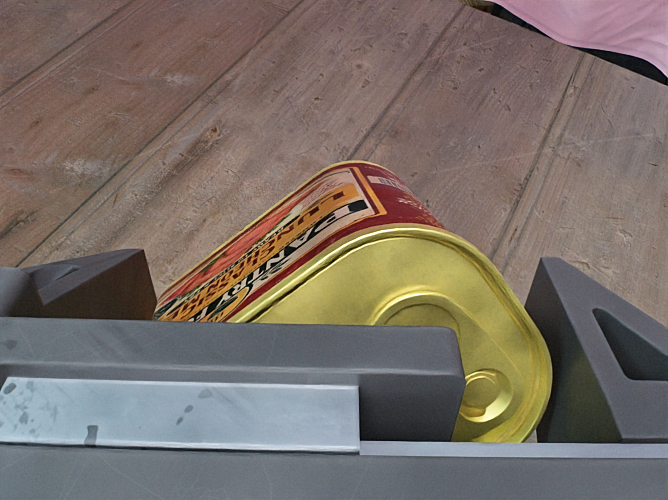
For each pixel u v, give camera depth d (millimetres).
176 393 62
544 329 116
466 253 101
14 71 537
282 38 605
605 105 598
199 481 51
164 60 567
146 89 540
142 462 53
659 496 51
